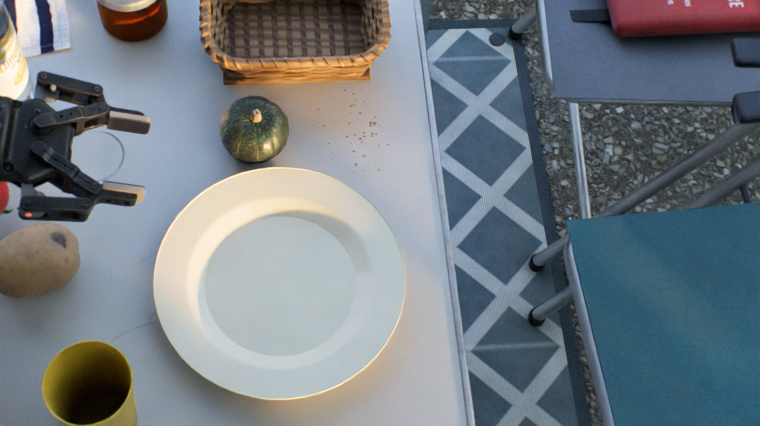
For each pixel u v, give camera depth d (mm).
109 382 1046
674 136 2107
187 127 1215
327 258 1148
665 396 1389
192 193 1178
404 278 1126
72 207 966
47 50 1248
